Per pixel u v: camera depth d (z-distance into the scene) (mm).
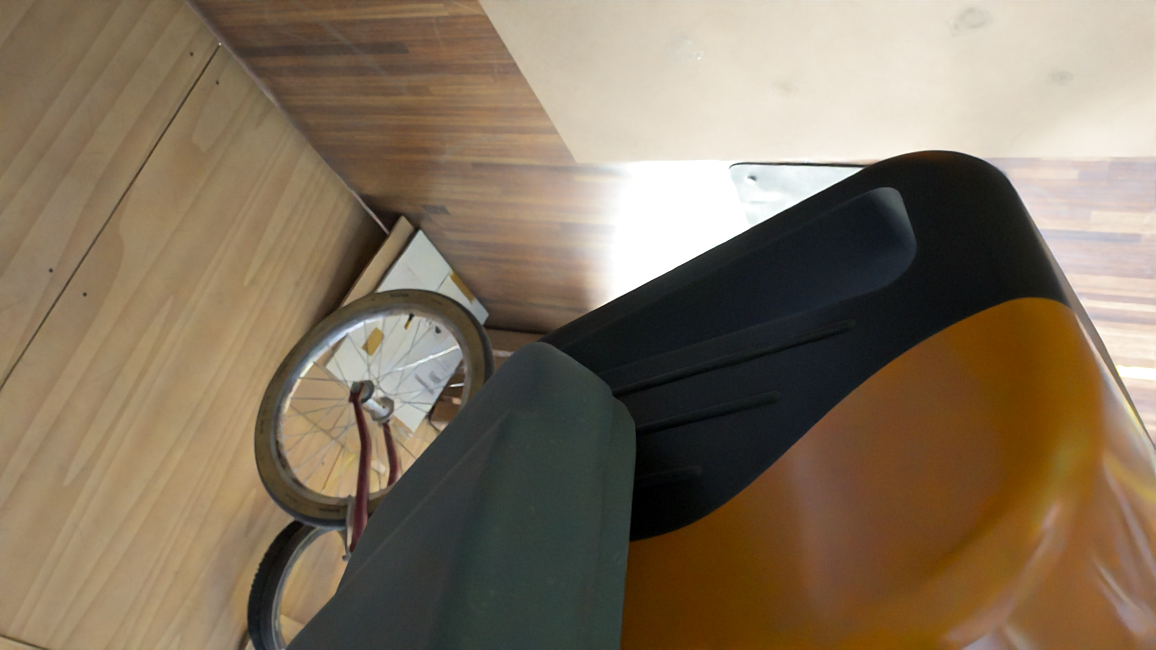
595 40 1717
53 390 1837
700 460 90
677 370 99
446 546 66
